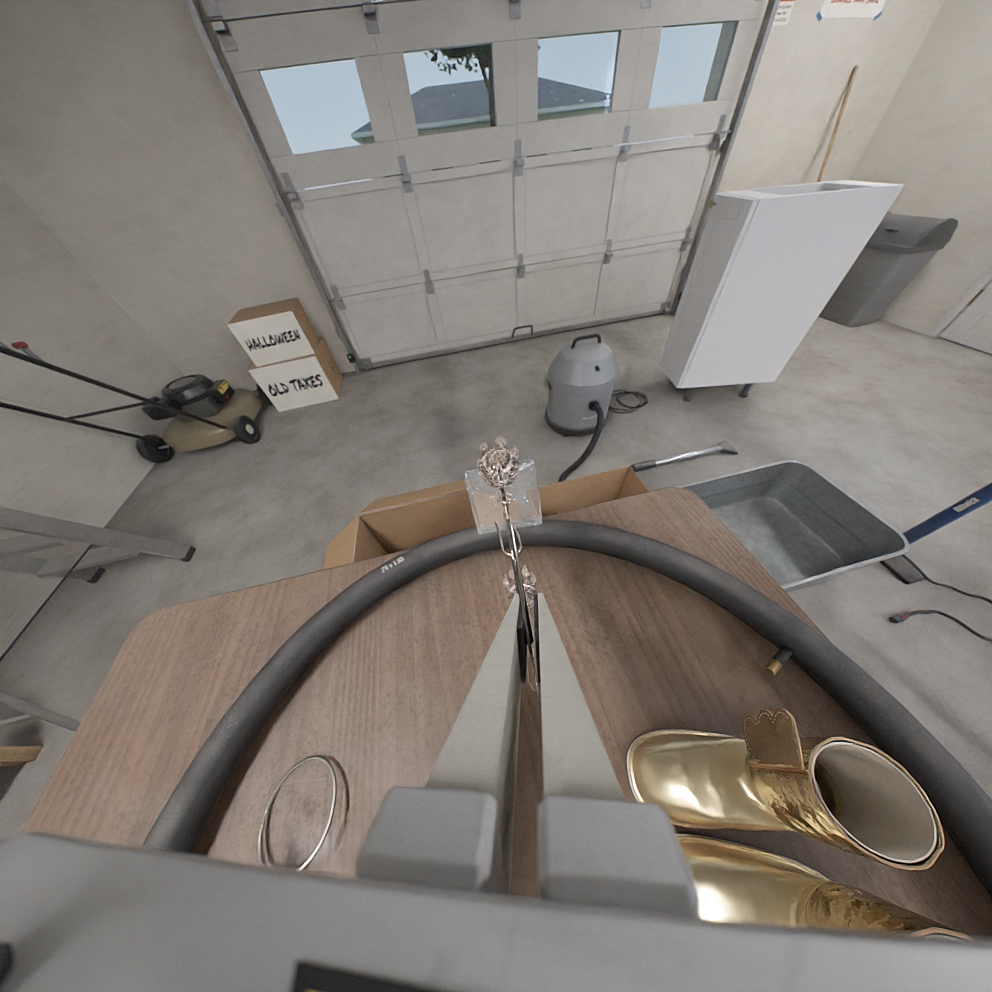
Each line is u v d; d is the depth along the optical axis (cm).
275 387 201.4
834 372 181.6
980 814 17.9
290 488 158.6
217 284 188.9
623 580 33.5
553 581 34.3
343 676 29.8
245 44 128.4
